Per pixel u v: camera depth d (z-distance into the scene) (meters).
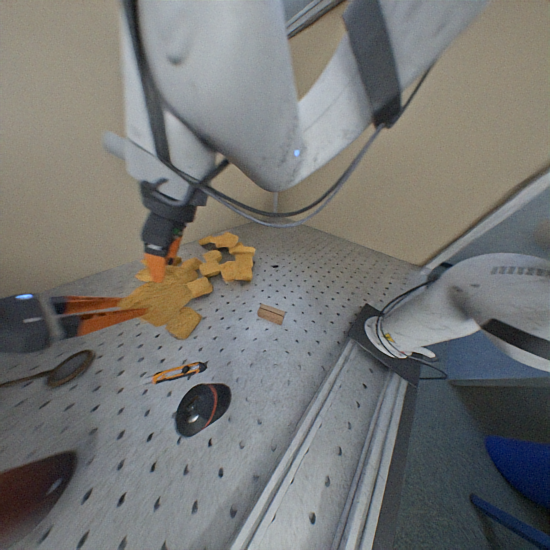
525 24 0.294
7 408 0.293
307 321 0.450
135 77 0.083
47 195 0.447
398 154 0.535
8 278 0.481
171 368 0.351
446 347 1.132
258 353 0.378
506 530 0.568
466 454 0.720
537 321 0.125
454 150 0.440
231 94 0.058
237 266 0.540
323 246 0.825
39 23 0.316
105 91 0.418
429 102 0.429
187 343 0.399
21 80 0.335
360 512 0.192
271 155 0.099
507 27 0.307
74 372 0.334
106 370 0.347
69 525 0.198
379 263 0.692
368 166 0.621
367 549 0.173
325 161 0.135
